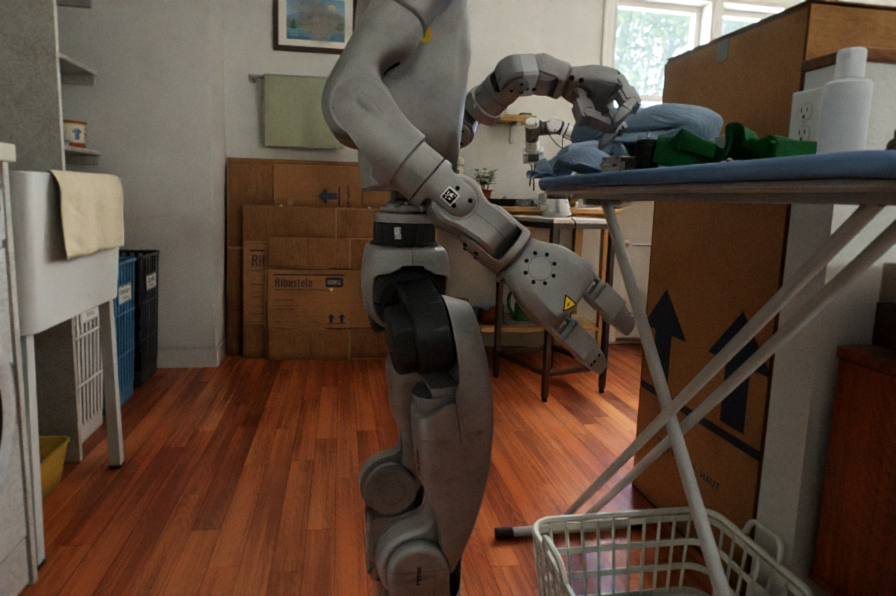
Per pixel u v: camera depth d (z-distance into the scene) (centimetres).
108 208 153.8
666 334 159.7
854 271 70.6
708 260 141.6
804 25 112.3
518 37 323.0
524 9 321.4
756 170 57.5
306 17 301.6
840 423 103.1
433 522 77.9
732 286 132.8
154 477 173.8
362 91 60.7
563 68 94.2
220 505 159.6
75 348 178.8
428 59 72.6
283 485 171.9
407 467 98.8
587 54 330.9
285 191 307.0
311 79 299.6
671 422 104.2
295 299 302.1
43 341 175.6
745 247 128.6
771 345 84.0
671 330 157.3
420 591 76.6
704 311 143.0
